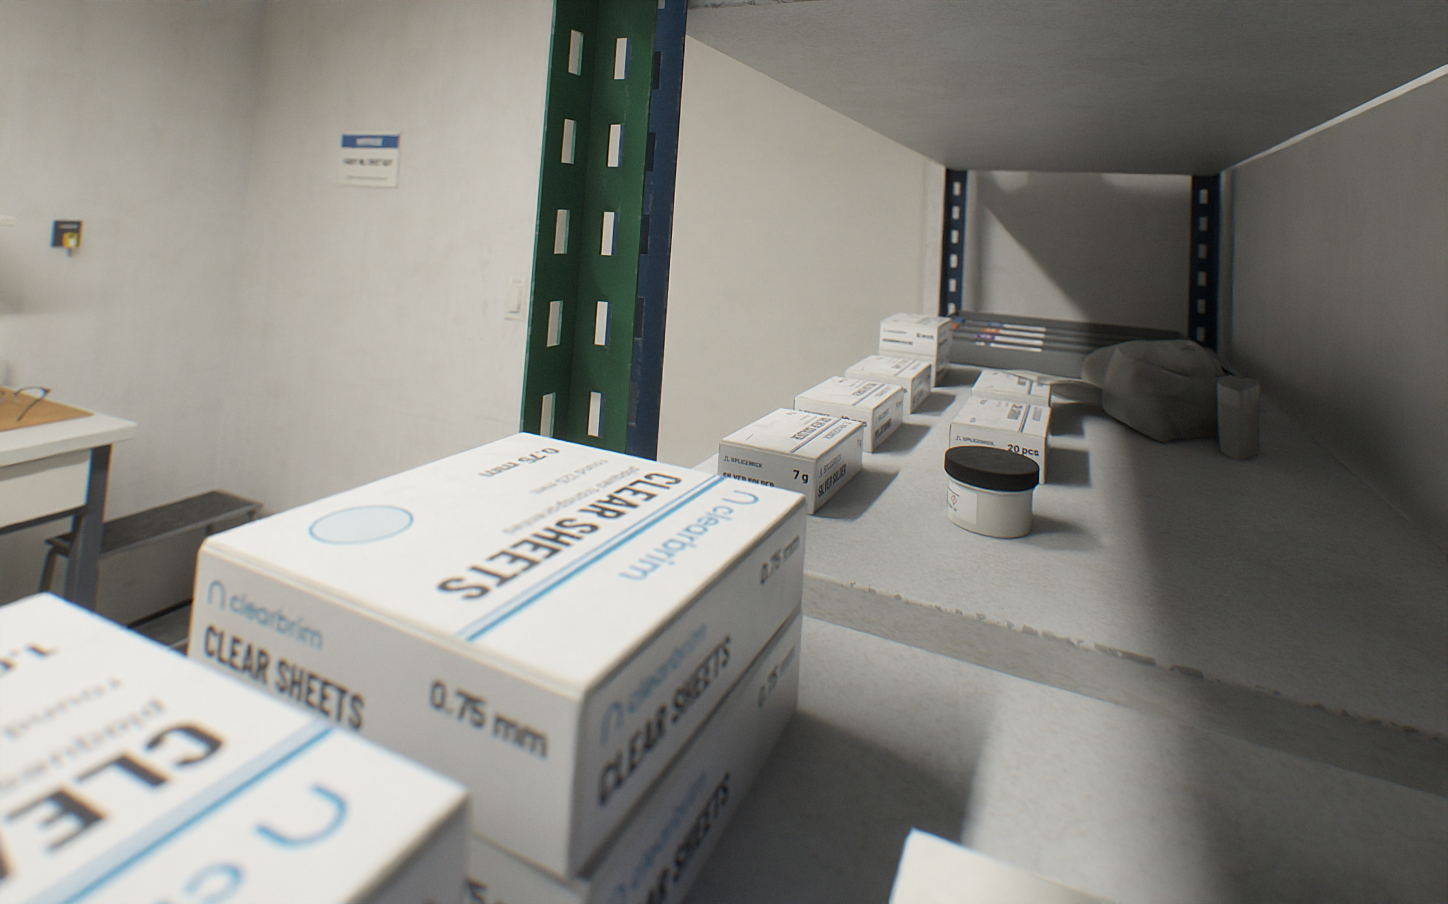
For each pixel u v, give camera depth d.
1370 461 0.635
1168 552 0.423
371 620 0.181
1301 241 0.857
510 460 0.291
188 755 0.131
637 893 0.169
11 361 1.938
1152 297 1.373
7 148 1.918
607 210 0.400
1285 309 0.915
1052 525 0.453
